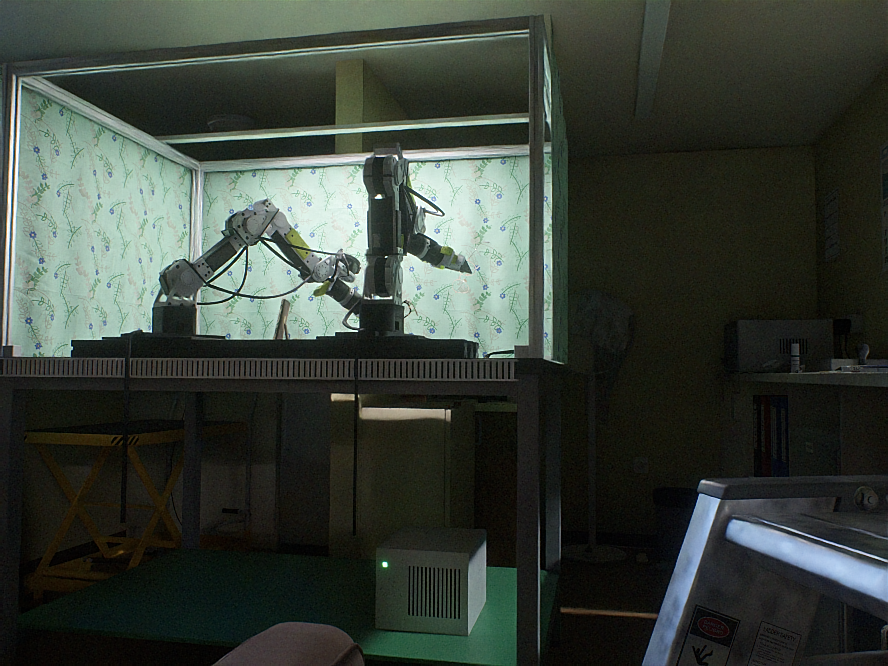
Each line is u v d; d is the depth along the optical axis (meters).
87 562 2.492
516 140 3.513
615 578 3.053
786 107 3.054
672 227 3.666
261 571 2.252
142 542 2.512
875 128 2.745
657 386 3.642
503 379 1.484
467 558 1.719
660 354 3.647
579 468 3.700
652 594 2.834
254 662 0.615
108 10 2.275
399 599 1.746
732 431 3.114
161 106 3.097
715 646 0.461
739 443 2.951
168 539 3.191
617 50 2.529
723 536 0.464
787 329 2.949
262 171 2.629
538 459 1.504
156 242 2.461
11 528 1.757
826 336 2.918
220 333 2.629
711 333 3.602
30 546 3.033
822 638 1.871
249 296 1.857
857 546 0.382
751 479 0.494
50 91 1.920
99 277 2.170
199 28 2.390
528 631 1.488
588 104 3.037
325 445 3.431
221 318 2.632
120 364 1.662
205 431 2.781
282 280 2.602
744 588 0.467
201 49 1.696
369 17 2.307
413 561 1.744
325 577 2.191
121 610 1.875
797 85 2.822
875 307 2.752
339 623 1.790
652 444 3.632
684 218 3.657
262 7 2.249
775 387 2.879
